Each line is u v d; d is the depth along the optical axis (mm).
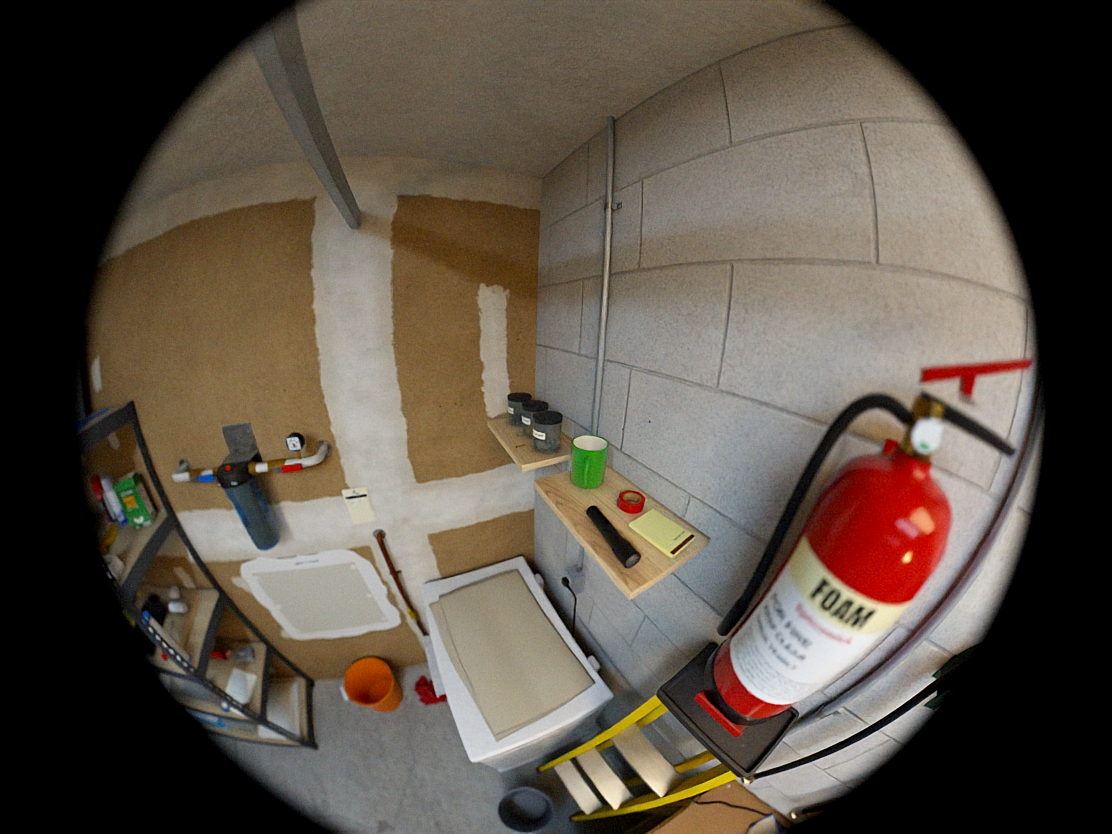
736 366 363
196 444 441
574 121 474
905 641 106
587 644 898
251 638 586
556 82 341
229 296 429
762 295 309
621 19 171
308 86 116
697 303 405
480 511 1062
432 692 975
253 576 601
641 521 462
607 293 582
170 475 375
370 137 433
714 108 267
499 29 196
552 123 485
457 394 884
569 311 751
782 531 225
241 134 195
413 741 691
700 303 400
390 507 865
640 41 213
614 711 755
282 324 548
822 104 134
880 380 191
